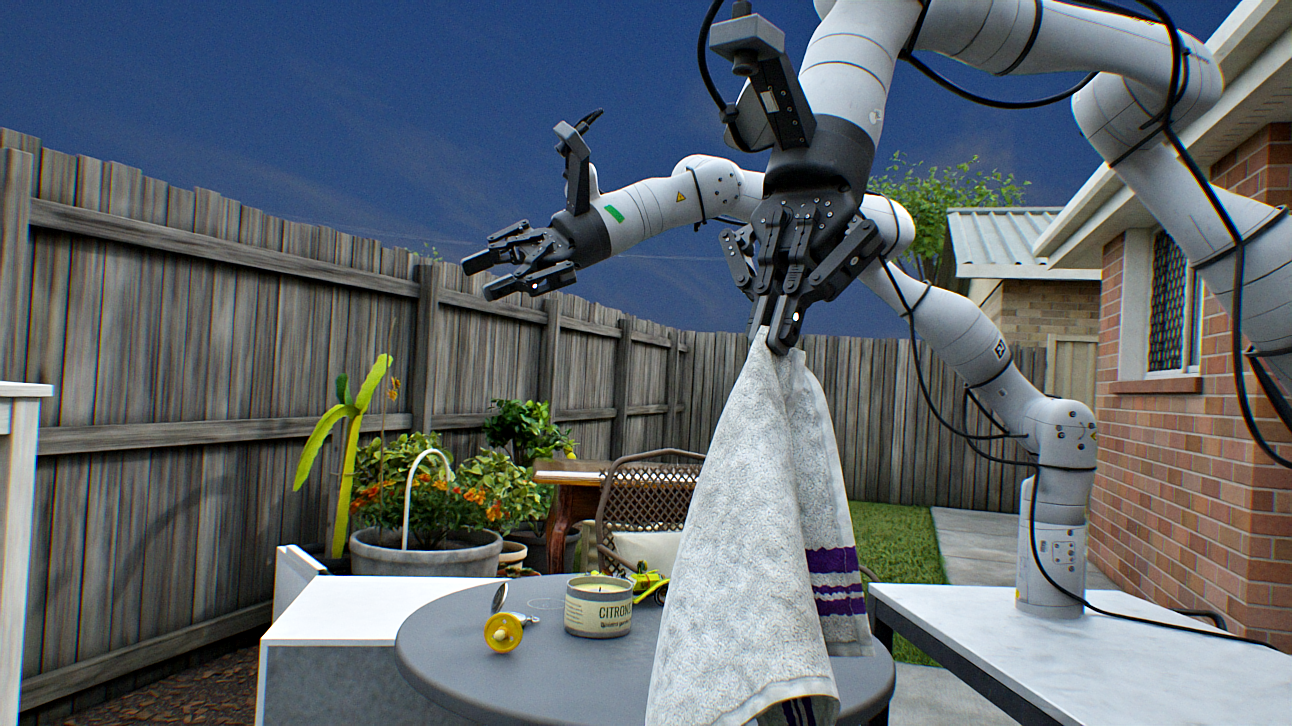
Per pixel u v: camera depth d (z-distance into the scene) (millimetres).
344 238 3407
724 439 553
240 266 2883
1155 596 4141
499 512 2877
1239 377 718
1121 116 771
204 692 2573
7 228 2041
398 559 2676
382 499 3011
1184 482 3810
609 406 6584
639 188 1032
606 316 6401
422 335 3872
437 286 3906
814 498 580
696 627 520
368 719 1251
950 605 1291
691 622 524
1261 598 3059
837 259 562
